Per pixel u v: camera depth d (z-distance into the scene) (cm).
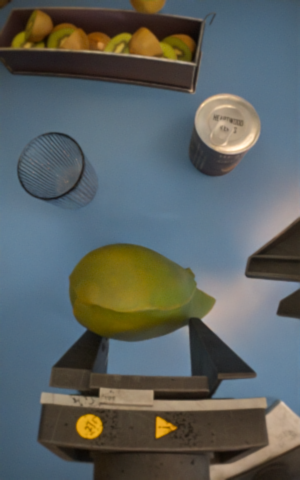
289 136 48.9
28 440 45.1
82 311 17.5
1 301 47.0
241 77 49.8
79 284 17.3
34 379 46.0
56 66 47.5
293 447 43.2
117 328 17.3
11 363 46.2
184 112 49.3
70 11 43.8
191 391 13.7
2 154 49.0
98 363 16.8
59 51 42.5
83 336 18.9
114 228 47.9
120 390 13.5
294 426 43.6
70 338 46.5
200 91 49.6
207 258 47.4
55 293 47.1
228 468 43.1
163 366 46.1
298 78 49.8
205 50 50.2
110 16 44.5
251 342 46.3
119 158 48.7
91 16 44.8
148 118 49.2
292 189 48.2
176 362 46.2
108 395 13.2
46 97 49.7
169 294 19.1
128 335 18.2
